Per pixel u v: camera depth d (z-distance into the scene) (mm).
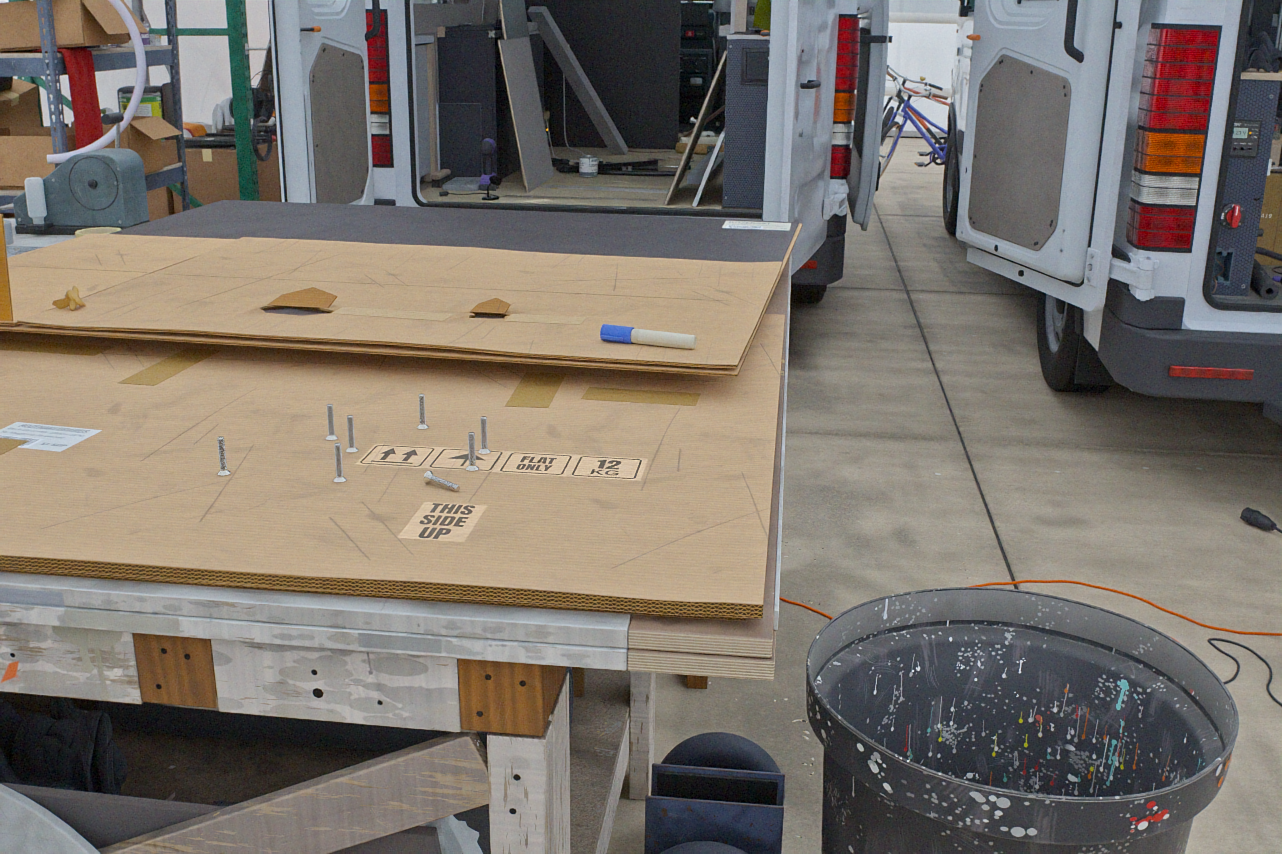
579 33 7317
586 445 1571
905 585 3295
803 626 3071
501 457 1526
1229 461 4232
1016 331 5924
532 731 1223
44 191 3066
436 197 5506
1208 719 1613
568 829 1398
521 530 1315
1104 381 4510
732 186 5273
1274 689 2790
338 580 1198
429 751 1252
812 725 1590
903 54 14575
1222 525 3697
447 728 1237
